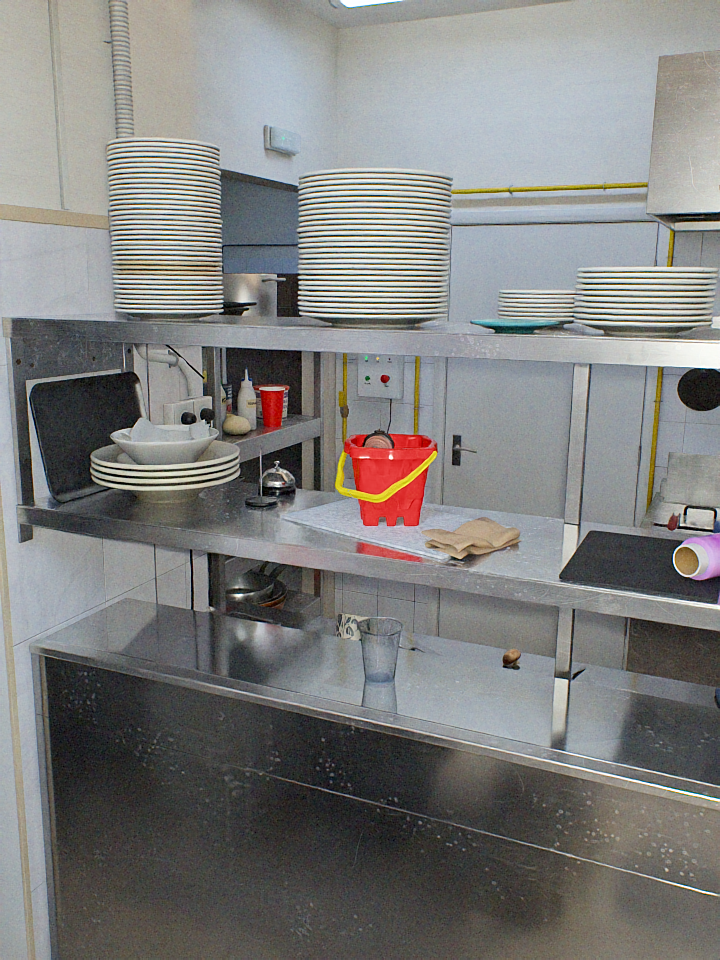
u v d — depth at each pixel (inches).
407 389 167.79
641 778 55.66
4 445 71.36
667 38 138.85
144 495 72.36
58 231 74.58
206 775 70.19
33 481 74.67
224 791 69.74
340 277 57.17
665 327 51.21
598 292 52.17
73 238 76.28
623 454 153.76
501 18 148.26
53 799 77.93
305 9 148.79
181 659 72.62
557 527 67.12
